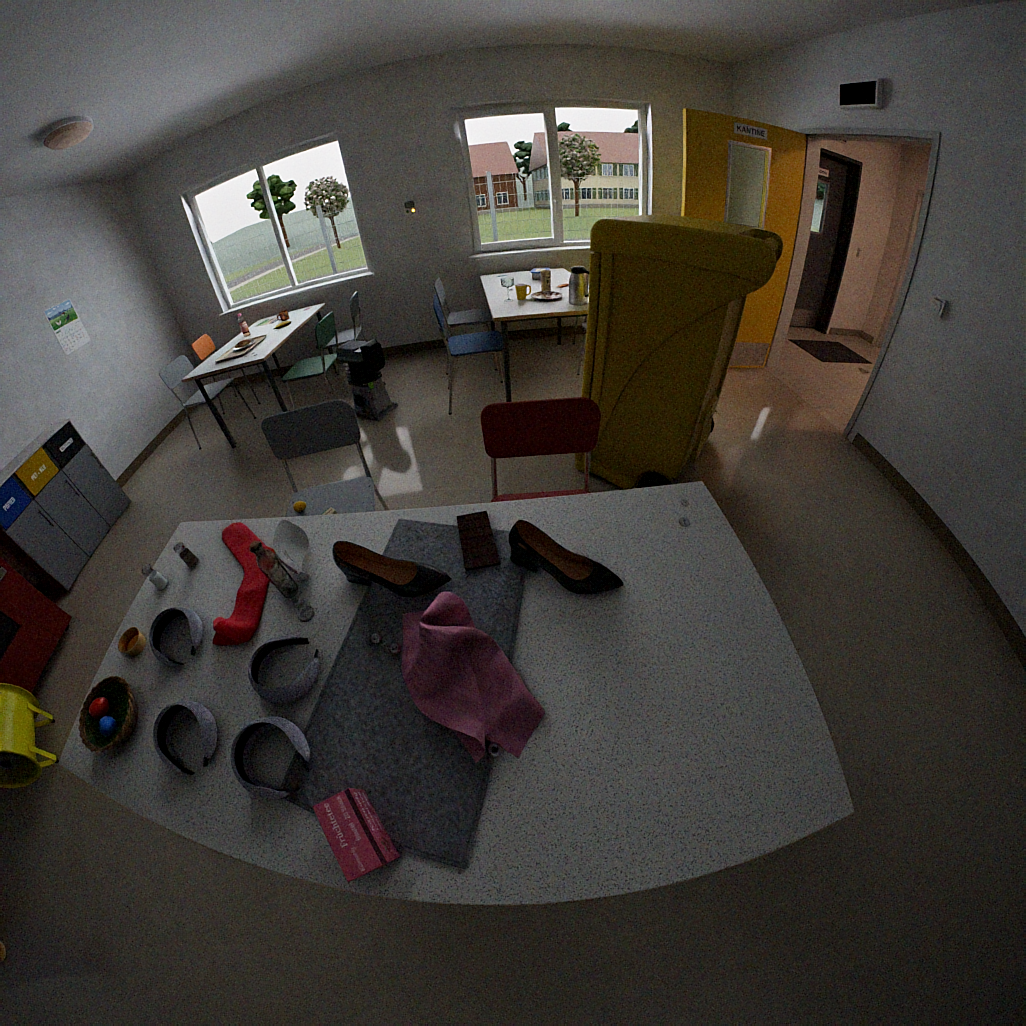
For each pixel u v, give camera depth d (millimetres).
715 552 655
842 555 1162
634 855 307
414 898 311
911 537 1050
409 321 3542
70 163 1472
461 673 570
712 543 674
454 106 2211
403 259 3125
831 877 341
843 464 1558
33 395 1840
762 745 361
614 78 1873
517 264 3105
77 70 676
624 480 1743
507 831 375
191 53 1041
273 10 940
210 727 505
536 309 2039
